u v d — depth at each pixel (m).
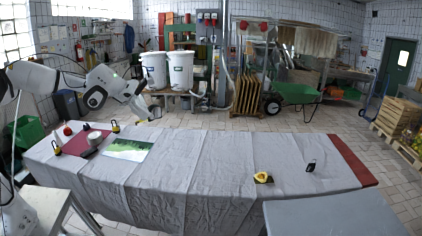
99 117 2.885
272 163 0.800
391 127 1.928
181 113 3.073
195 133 1.062
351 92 3.253
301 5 4.560
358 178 0.630
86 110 2.972
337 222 0.434
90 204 0.817
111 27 4.054
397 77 3.317
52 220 0.504
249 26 2.460
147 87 2.974
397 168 1.434
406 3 2.340
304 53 2.372
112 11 4.114
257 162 0.813
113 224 1.126
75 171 0.692
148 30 5.565
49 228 0.466
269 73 3.825
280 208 0.534
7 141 1.502
